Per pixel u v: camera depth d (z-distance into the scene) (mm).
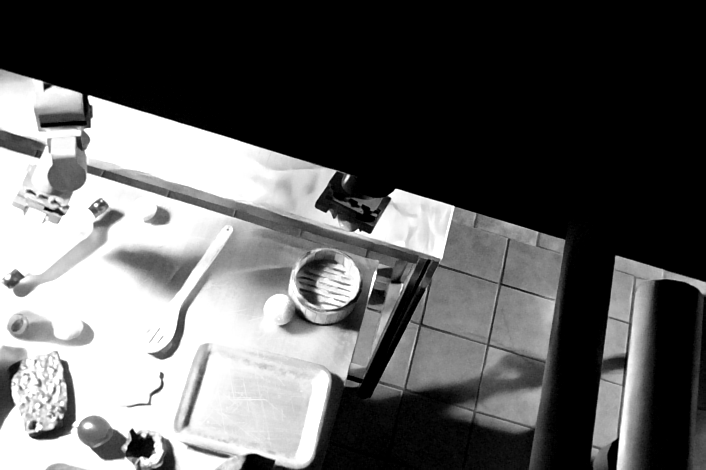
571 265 325
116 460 1457
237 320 1606
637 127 290
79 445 1459
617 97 280
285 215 1695
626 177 313
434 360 2529
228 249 1671
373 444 2385
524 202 341
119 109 1736
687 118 281
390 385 2475
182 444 1486
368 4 273
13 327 1514
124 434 1479
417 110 311
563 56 271
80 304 1575
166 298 1605
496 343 2584
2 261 1591
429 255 1687
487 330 2600
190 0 292
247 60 311
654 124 287
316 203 1297
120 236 1650
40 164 1402
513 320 2628
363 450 2374
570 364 303
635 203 324
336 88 311
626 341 2654
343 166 351
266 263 1669
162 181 1707
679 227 330
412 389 2477
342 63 299
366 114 320
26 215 1641
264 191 1698
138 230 1661
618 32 258
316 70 306
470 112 304
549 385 303
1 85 1720
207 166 1705
